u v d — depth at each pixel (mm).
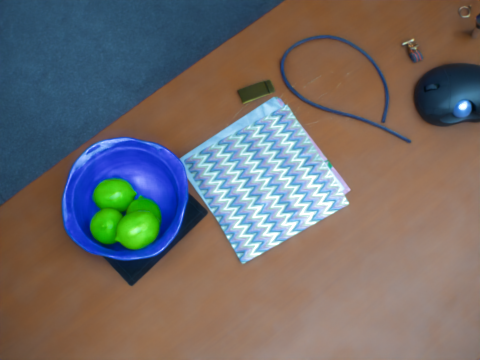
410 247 1065
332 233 1072
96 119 1902
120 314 1041
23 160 1872
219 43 1961
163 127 1123
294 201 1082
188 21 1982
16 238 1075
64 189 1001
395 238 1069
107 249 986
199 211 1083
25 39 1974
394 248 1065
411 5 1180
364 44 1160
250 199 1083
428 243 1066
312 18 1174
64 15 1993
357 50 1157
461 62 1150
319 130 1118
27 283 1055
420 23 1170
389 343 1025
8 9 2002
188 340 1030
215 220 1080
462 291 1045
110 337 1032
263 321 1036
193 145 1114
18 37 1976
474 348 1021
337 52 1156
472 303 1040
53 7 2001
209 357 1023
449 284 1048
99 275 1058
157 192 1074
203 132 1119
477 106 1086
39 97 1922
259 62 1152
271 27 1170
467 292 1044
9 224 1081
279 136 1111
